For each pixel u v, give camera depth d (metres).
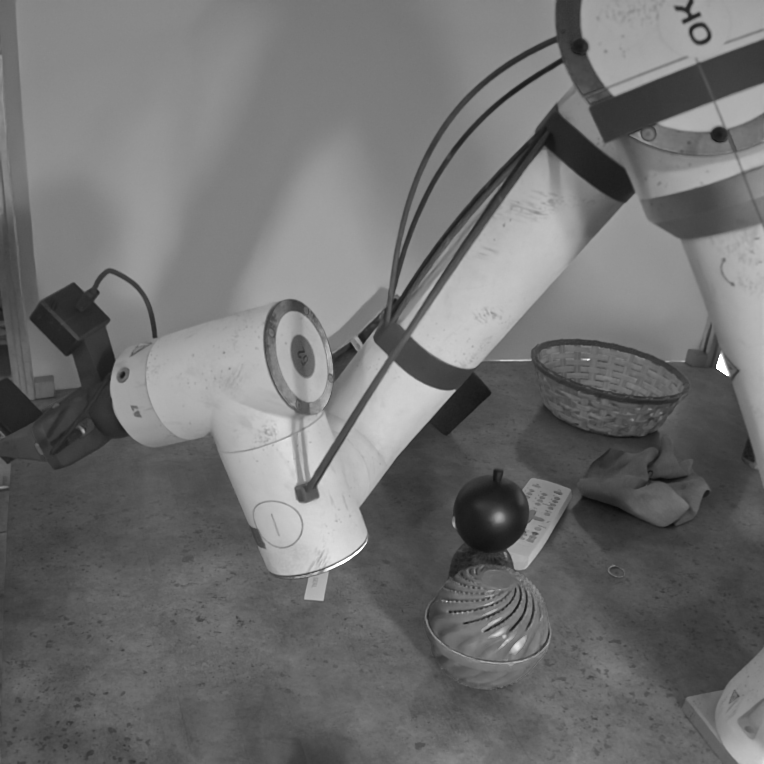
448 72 1.053
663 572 0.909
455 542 0.932
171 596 0.836
